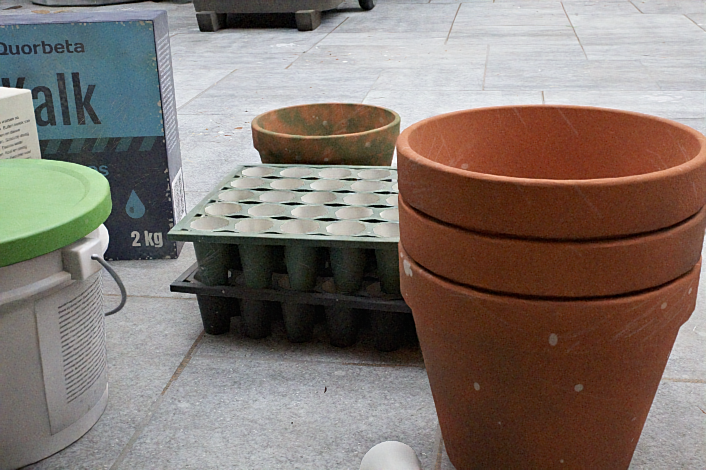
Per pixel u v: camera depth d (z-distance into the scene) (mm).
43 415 572
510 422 498
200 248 699
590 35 2141
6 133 721
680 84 1598
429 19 2486
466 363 493
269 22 2528
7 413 556
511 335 463
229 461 576
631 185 431
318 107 984
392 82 1690
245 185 817
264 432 606
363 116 974
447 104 1507
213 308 729
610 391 483
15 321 539
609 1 2742
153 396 654
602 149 570
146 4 3042
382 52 2004
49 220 540
